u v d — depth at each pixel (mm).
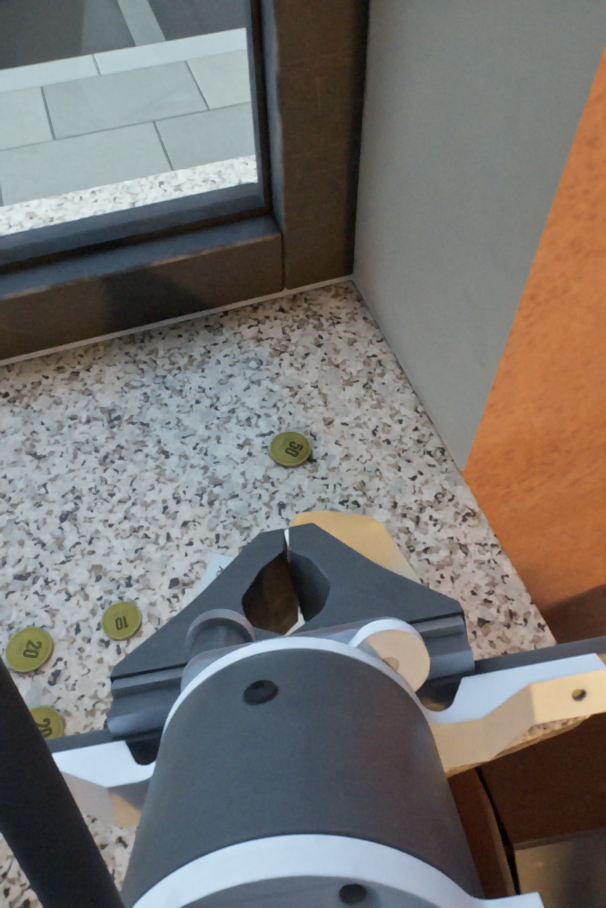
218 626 154
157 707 151
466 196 301
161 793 108
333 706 113
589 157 232
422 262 365
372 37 347
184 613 187
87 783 140
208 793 98
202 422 408
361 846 86
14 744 58
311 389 422
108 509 376
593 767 529
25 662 328
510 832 490
